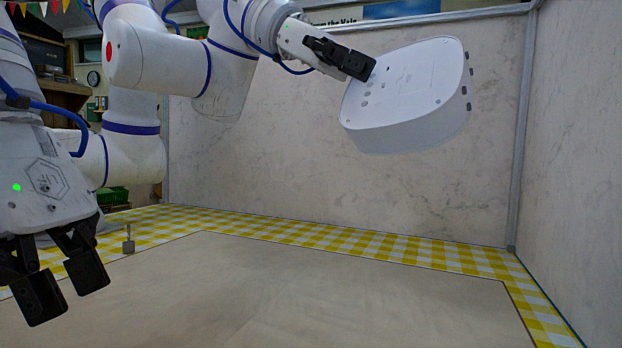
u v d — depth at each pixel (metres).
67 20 6.128
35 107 0.282
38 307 0.254
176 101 1.332
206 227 1.015
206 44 0.559
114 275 0.639
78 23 6.159
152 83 0.499
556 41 0.680
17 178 0.259
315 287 0.616
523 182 0.843
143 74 0.479
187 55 0.515
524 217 0.811
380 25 0.981
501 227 0.912
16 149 0.269
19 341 0.429
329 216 1.108
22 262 0.251
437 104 0.327
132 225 1.009
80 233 0.314
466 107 0.346
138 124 0.925
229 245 0.845
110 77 0.479
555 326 0.515
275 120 1.163
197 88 0.549
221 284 0.614
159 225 1.019
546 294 0.629
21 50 0.296
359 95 0.413
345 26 1.027
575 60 0.576
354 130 0.376
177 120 1.337
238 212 1.245
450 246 0.912
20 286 0.254
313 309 0.534
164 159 1.015
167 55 0.491
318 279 0.653
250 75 0.605
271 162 1.181
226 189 1.266
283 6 0.491
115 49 0.458
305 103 1.113
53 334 0.445
